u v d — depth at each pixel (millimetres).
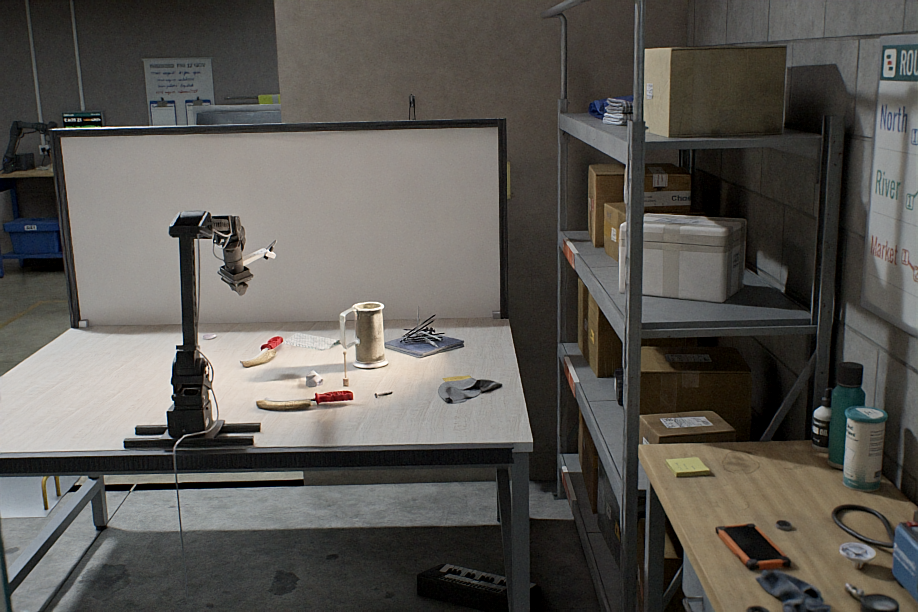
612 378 3574
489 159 3716
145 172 3734
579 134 3283
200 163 3725
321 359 3357
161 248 3800
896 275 2137
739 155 3297
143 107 9179
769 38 2967
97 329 3817
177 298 3844
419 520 4029
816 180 2464
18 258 9019
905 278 2095
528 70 3987
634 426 2544
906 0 2091
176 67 9087
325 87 3994
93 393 3060
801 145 2447
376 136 3699
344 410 2856
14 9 8971
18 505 4242
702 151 3765
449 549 3783
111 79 9119
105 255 3807
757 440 2967
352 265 3811
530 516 4041
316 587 3531
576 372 3653
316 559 3731
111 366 3335
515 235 4138
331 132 3696
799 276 2765
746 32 3188
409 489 4325
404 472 4373
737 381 2871
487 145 3704
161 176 3737
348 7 3925
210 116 6221
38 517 4140
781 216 2901
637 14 2333
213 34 9037
